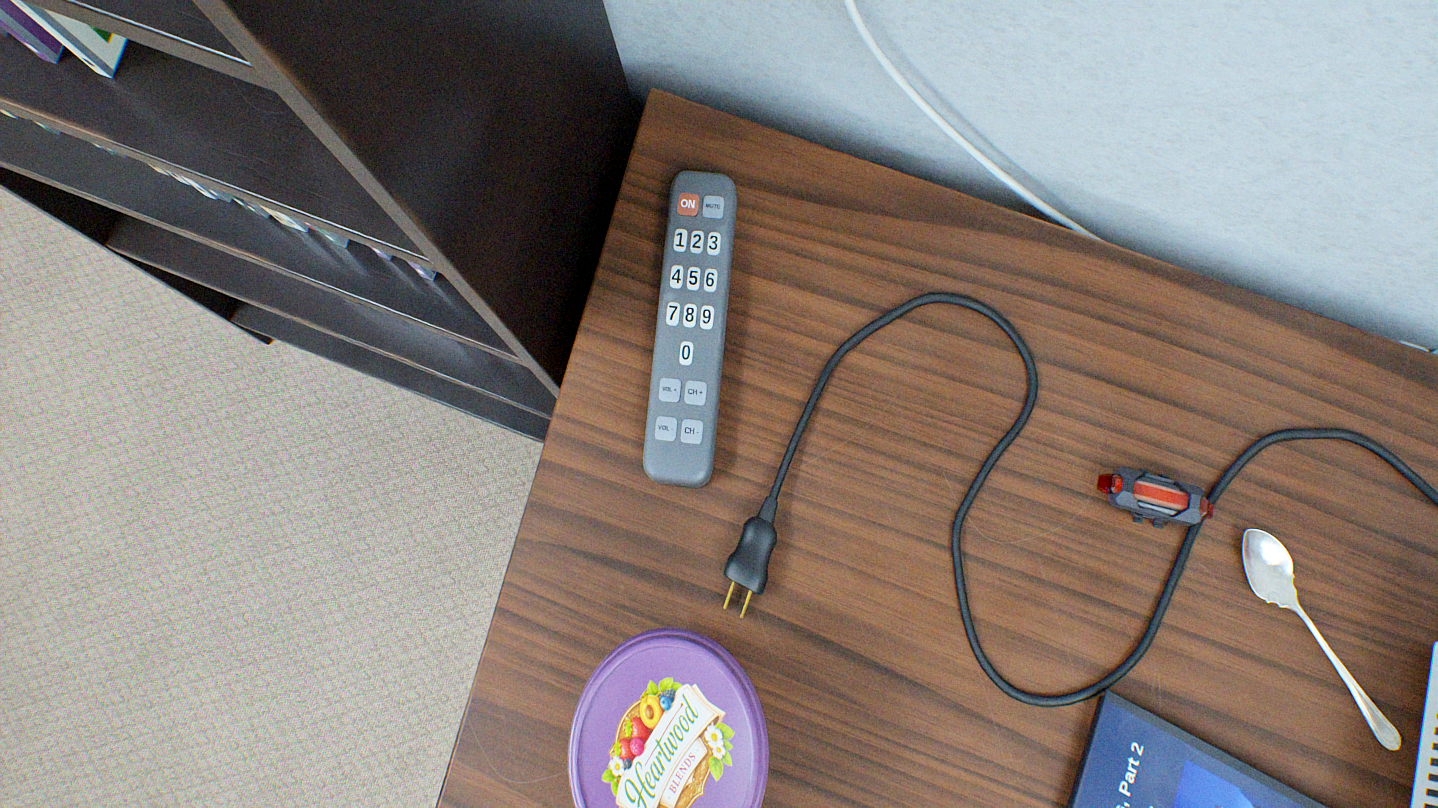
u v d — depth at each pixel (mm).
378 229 571
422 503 1319
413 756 1261
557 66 623
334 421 1346
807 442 677
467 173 535
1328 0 475
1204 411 666
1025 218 697
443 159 504
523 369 995
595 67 691
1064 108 629
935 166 756
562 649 661
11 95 599
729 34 695
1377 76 507
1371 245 641
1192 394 668
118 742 1285
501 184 582
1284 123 566
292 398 1355
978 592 653
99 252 1410
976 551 657
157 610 1313
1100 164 671
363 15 406
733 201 690
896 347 685
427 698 1273
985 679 643
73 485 1350
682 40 725
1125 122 619
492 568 1299
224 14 336
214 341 1376
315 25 377
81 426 1365
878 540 662
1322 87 529
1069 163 684
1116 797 612
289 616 1302
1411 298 680
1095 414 669
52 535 1339
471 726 655
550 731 652
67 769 1282
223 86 593
